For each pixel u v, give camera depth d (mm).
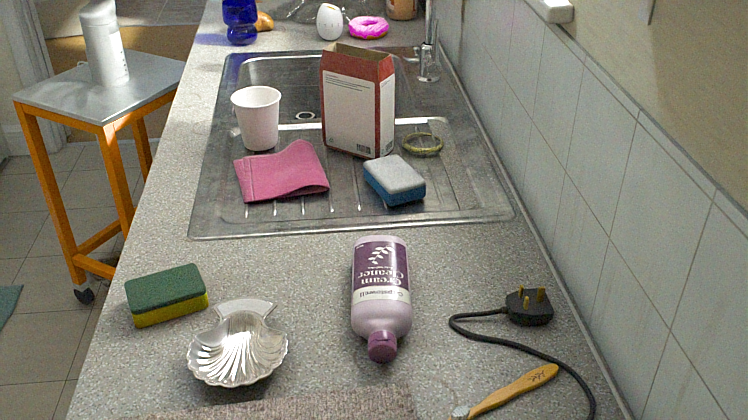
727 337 557
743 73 527
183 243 1001
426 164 1197
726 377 562
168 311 856
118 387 773
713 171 575
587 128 817
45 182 1954
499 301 892
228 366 789
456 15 1498
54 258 2435
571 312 874
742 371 540
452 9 1536
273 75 1628
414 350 819
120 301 895
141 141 2246
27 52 2821
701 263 589
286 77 1634
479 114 1345
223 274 941
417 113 1353
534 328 850
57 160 3024
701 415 604
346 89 1153
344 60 1129
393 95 1168
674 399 649
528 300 837
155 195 1110
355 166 1193
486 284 920
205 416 727
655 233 667
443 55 1615
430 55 1434
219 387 773
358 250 915
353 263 905
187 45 4211
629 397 747
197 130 1301
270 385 775
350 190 1127
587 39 818
